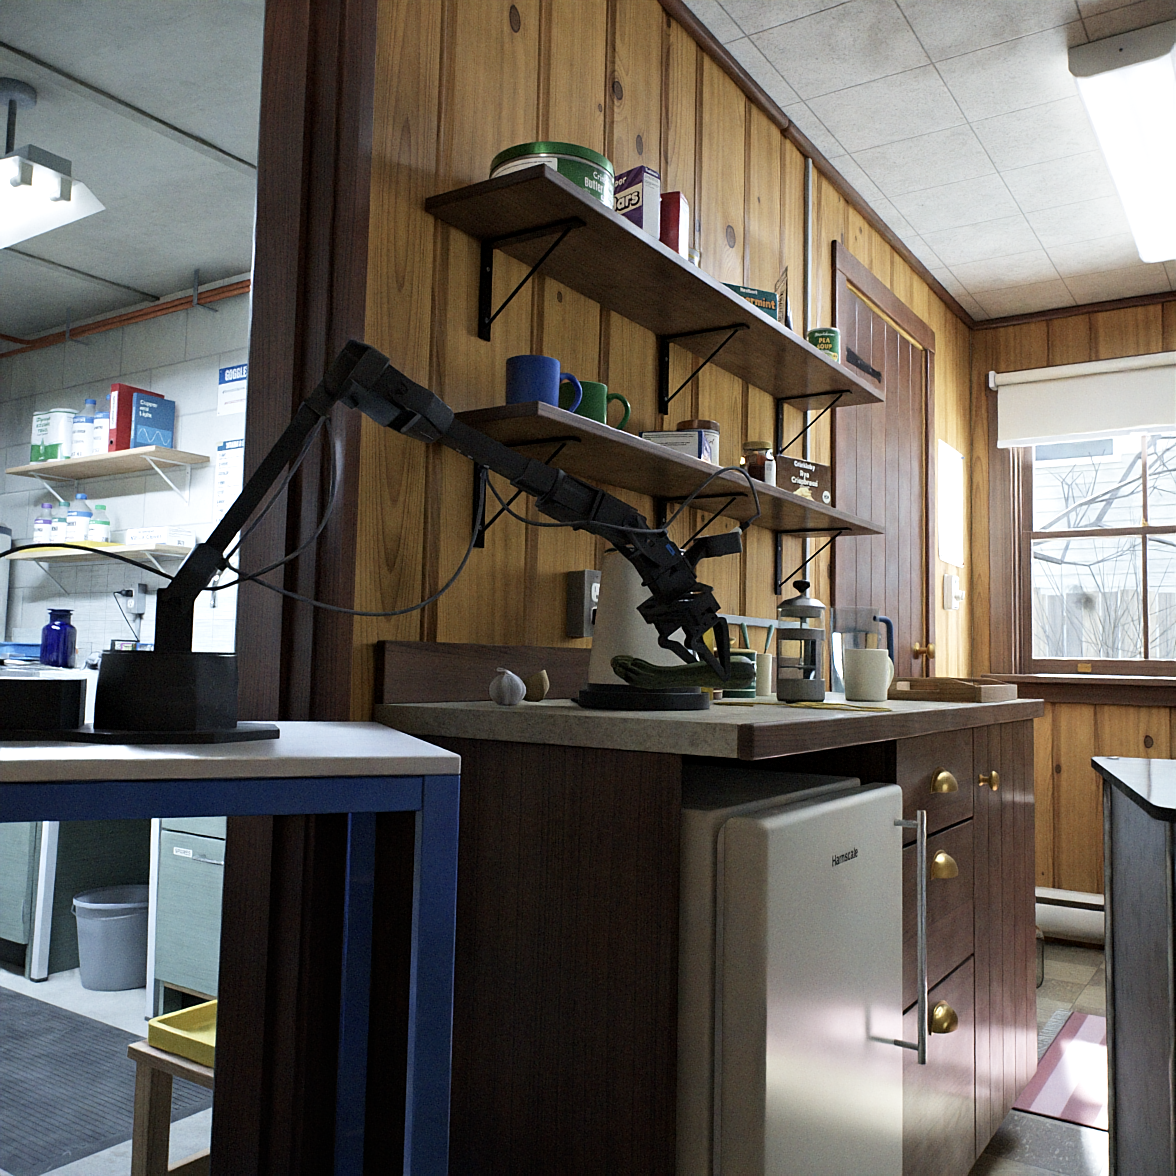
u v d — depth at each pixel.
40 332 4.449
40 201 2.486
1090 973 3.392
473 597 1.588
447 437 1.139
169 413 3.824
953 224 3.187
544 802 1.246
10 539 4.298
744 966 1.128
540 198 1.464
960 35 2.237
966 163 2.801
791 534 2.559
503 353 1.663
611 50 1.958
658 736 1.164
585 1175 1.177
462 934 1.300
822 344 2.396
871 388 2.462
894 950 1.471
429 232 1.526
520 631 1.681
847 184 2.901
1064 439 3.830
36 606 4.305
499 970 1.264
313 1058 1.296
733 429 2.338
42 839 3.102
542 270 1.734
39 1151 2.024
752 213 2.449
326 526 1.338
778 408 2.531
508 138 1.687
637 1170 1.142
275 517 1.364
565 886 1.221
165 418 3.811
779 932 1.153
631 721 1.184
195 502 3.775
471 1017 1.282
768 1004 1.125
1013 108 2.523
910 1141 1.565
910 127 2.621
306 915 1.303
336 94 1.382
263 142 1.455
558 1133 1.201
